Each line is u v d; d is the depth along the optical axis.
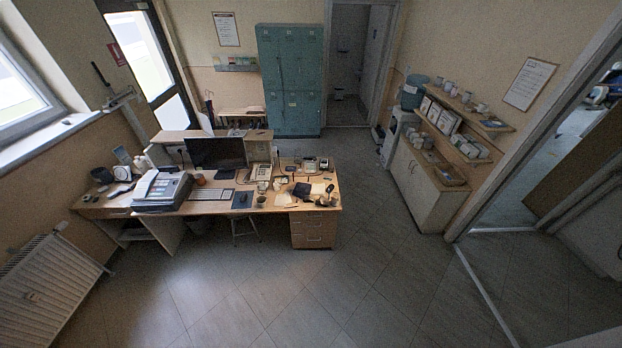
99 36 1.999
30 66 1.638
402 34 3.300
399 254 2.216
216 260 2.131
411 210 2.514
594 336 1.183
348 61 5.082
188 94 3.594
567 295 1.938
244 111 3.841
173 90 3.261
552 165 3.471
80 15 1.834
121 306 1.806
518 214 2.661
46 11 1.593
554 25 1.303
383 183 3.061
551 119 1.361
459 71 2.102
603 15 1.091
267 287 1.942
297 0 2.976
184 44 3.254
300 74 3.191
